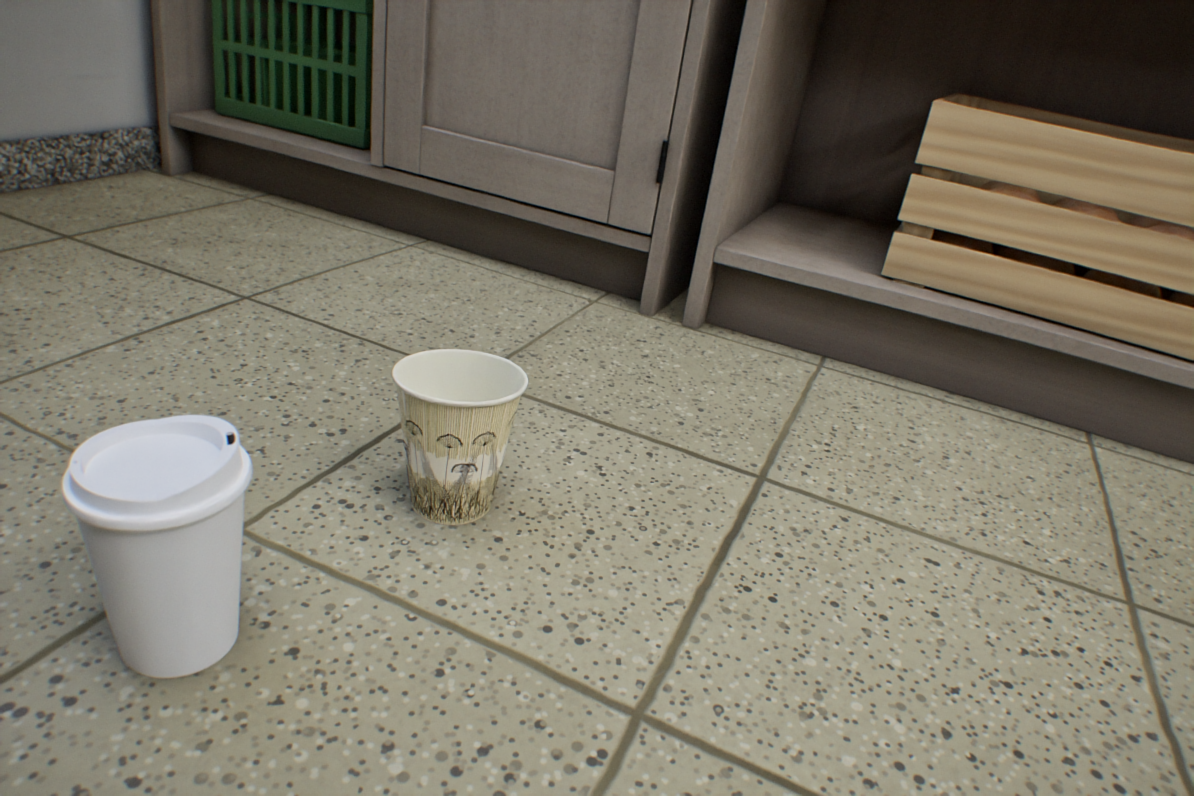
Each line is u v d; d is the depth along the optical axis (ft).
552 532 1.933
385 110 3.558
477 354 1.959
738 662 1.635
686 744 1.435
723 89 3.323
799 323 3.227
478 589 1.719
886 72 3.721
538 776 1.335
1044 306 2.837
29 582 1.547
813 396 2.869
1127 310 2.717
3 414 2.047
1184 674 1.783
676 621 1.717
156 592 1.293
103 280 2.902
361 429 2.235
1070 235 2.725
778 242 3.350
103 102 3.970
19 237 3.167
